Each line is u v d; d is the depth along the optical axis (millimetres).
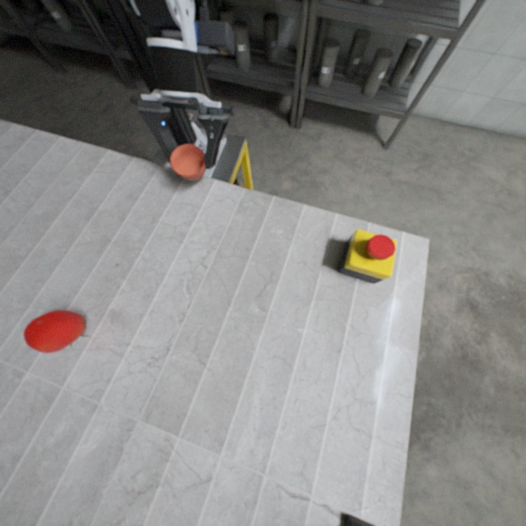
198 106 290
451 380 1002
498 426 942
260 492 264
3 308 341
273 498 263
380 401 296
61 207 403
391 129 1532
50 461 276
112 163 438
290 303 341
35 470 273
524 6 1011
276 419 290
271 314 336
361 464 273
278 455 277
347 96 1288
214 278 356
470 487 874
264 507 260
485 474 887
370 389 301
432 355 1038
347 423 288
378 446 279
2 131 469
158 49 253
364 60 1384
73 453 278
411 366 310
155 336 326
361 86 1320
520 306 1114
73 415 292
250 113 1593
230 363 313
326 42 1139
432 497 864
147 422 289
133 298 345
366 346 320
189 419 290
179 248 374
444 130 1526
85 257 369
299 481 268
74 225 390
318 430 285
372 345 320
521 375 1008
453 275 1171
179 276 357
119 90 1685
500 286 1149
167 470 272
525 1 998
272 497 263
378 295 345
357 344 321
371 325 329
